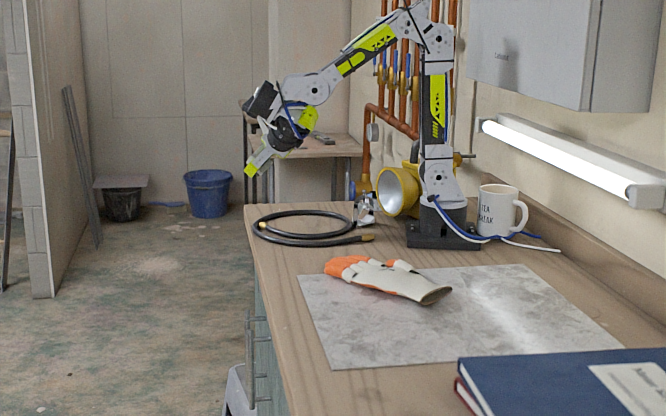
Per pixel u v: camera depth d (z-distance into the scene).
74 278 3.678
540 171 1.525
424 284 1.165
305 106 1.393
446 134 1.468
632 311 1.148
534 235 1.486
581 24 1.109
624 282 1.197
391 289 1.165
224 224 4.563
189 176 4.771
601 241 1.290
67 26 4.061
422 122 1.438
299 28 3.259
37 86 3.230
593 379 0.862
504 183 1.685
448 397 0.898
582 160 1.234
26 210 3.298
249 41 4.731
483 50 1.492
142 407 2.536
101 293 3.497
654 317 1.120
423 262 1.353
